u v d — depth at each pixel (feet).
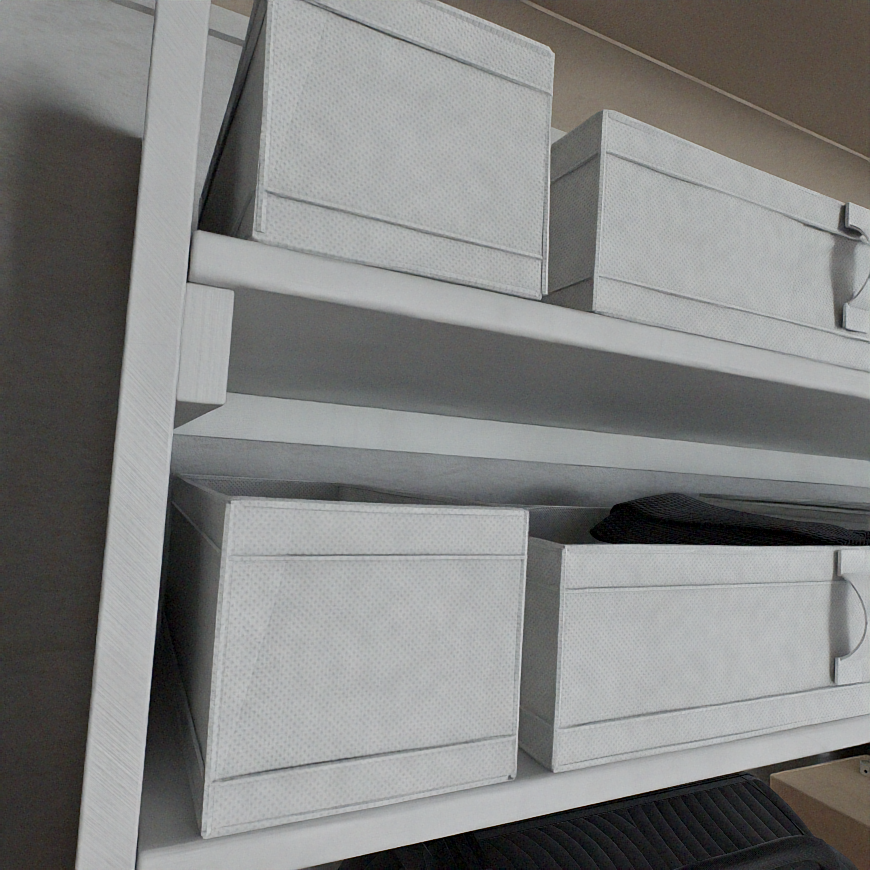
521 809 0.913
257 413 2.047
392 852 1.579
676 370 1.145
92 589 1.882
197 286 0.762
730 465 3.021
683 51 2.485
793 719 1.192
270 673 0.770
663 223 1.094
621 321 1.024
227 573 0.745
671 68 2.579
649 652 1.044
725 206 1.153
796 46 2.417
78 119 1.897
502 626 0.917
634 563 1.029
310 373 1.481
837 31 2.325
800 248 1.251
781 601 1.186
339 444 2.166
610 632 1.007
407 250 0.864
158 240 0.711
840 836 2.572
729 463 3.018
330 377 1.528
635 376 1.237
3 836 1.770
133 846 0.685
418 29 0.881
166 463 0.709
